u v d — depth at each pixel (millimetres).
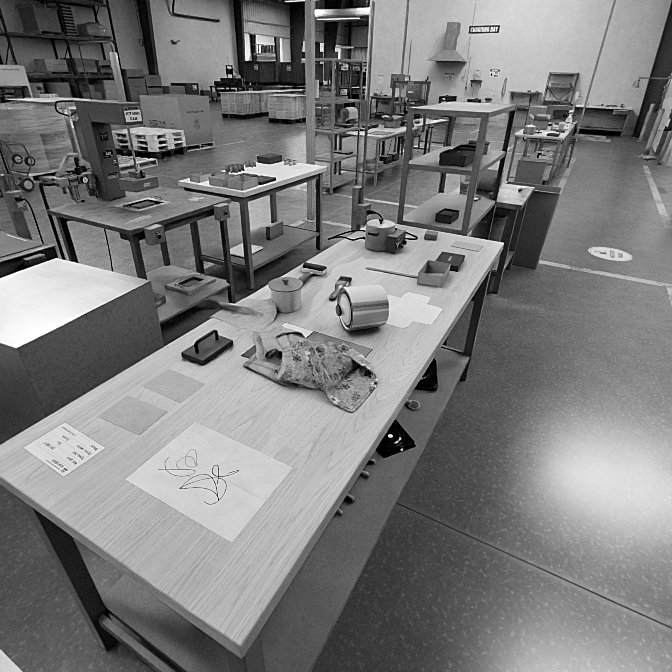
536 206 4107
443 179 3453
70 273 1932
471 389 2686
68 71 19031
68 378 1618
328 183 6926
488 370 2863
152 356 1344
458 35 16116
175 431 1069
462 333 3266
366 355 1371
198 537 828
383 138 7295
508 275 4235
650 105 13109
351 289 1442
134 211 2834
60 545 1151
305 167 4254
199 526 848
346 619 1542
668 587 1662
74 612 1543
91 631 1399
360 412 1142
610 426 2426
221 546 813
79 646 1453
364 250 2185
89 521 852
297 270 1948
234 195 3404
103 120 2731
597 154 11095
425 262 2062
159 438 1047
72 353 1610
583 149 11821
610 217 6080
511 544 1802
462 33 16029
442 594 1623
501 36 15507
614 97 14746
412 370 1309
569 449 2269
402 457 1935
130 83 21347
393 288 1805
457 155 2553
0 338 1462
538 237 4225
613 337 3261
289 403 1167
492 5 15243
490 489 2039
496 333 3276
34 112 7117
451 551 1770
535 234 4226
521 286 4020
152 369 1286
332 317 1581
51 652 1437
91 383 1719
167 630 1320
